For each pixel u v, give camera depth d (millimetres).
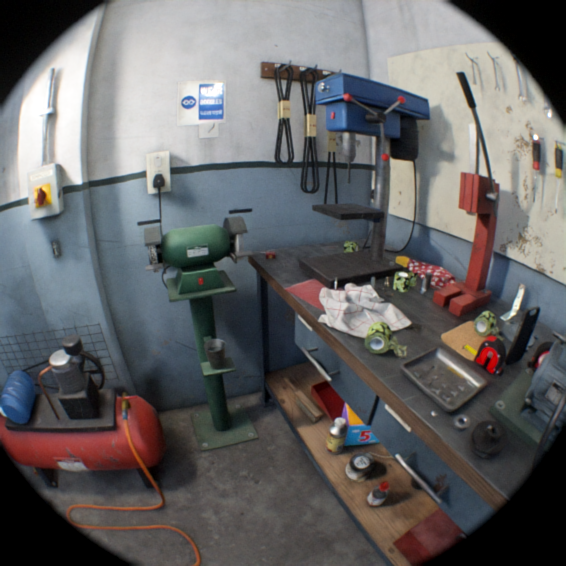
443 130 914
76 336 823
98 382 1139
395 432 542
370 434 1027
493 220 726
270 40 1003
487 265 787
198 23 858
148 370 1352
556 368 302
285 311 1534
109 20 684
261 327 1383
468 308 754
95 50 734
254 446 1287
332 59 1134
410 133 910
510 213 730
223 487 1043
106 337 1093
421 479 407
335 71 1165
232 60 992
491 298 843
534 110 501
